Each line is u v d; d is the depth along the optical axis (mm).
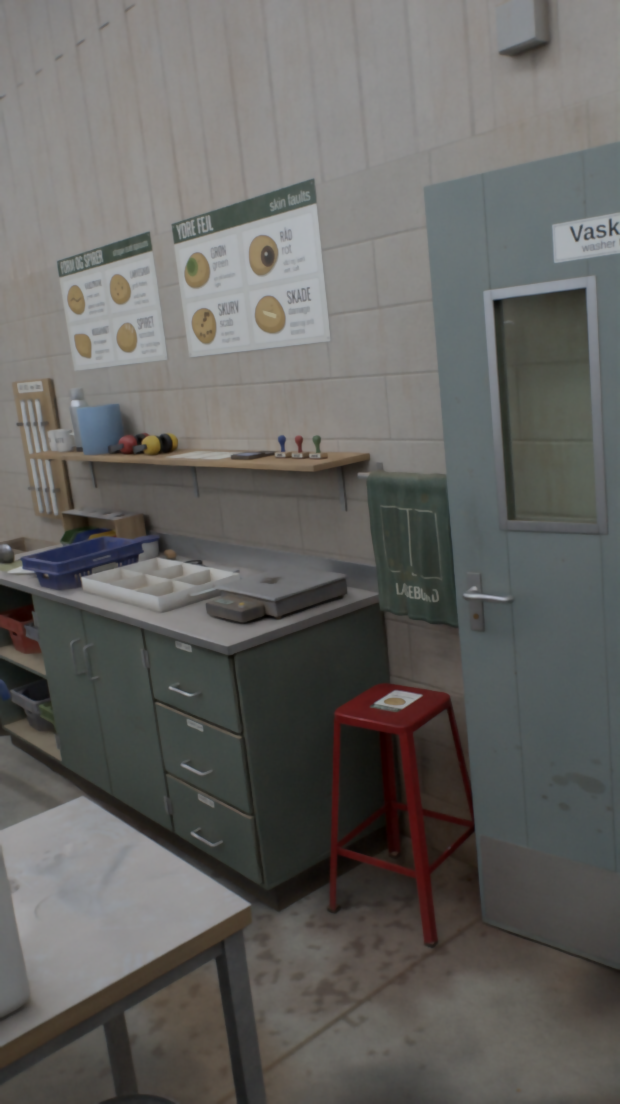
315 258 2999
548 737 2472
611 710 2335
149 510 4188
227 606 2933
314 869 3025
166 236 3613
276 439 3368
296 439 3050
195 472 3820
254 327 3317
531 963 2579
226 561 3754
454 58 2436
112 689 3408
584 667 2356
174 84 3376
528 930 2662
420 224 2645
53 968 1332
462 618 2558
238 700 2820
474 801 2680
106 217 3930
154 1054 2401
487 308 2292
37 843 1693
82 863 1607
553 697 2433
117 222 3860
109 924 1422
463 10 2386
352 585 3187
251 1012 1470
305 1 2797
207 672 2860
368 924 2832
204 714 2932
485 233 2253
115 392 4186
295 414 3255
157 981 1357
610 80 2130
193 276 3531
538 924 2635
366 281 2854
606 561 2251
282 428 3328
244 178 3192
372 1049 2334
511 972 2553
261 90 3023
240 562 3678
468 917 2811
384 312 2825
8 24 4203
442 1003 2465
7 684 4487
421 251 2663
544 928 2625
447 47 2445
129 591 3282
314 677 2948
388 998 2507
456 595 2553
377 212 2758
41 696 4553
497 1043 2307
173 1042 2436
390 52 2591
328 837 3052
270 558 3518
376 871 3108
